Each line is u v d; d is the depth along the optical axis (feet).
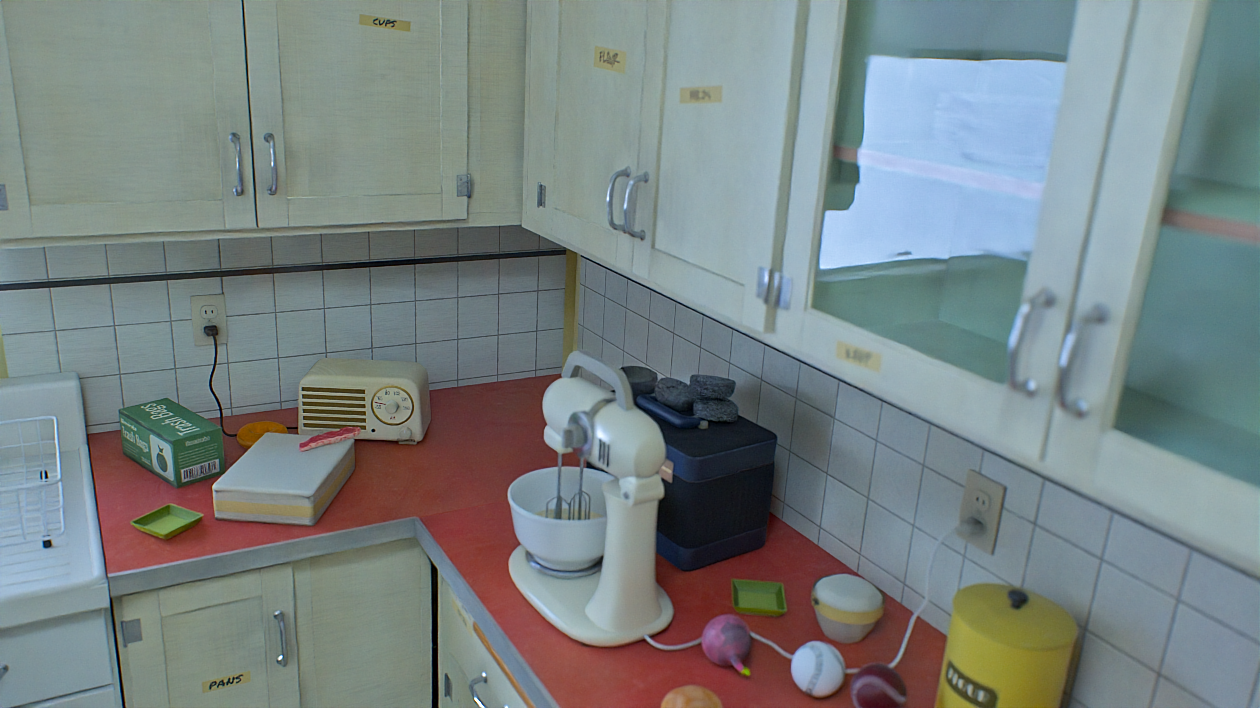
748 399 6.566
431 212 6.723
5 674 5.306
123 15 5.541
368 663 6.465
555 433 5.239
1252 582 3.834
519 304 8.412
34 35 5.371
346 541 5.957
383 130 6.427
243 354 7.414
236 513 5.951
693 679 4.775
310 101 6.156
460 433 7.426
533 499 5.686
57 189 5.639
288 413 7.606
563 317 8.661
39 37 5.385
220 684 5.953
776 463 6.377
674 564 5.727
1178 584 4.096
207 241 7.052
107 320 6.891
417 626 6.563
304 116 6.165
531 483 5.664
